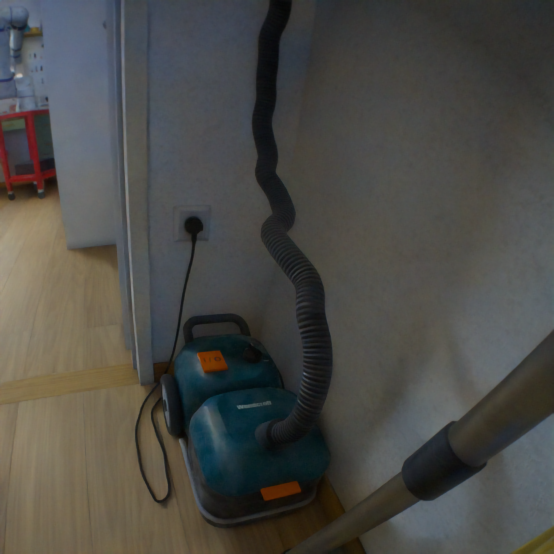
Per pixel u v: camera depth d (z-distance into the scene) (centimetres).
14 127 241.0
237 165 60.7
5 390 94.7
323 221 57.7
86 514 70.9
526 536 28.8
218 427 60.7
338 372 63.4
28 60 220.3
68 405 92.0
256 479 56.5
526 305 26.3
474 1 17.1
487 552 34.2
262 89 46.9
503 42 17.3
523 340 27.5
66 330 116.1
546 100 16.8
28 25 192.6
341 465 66.8
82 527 68.8
